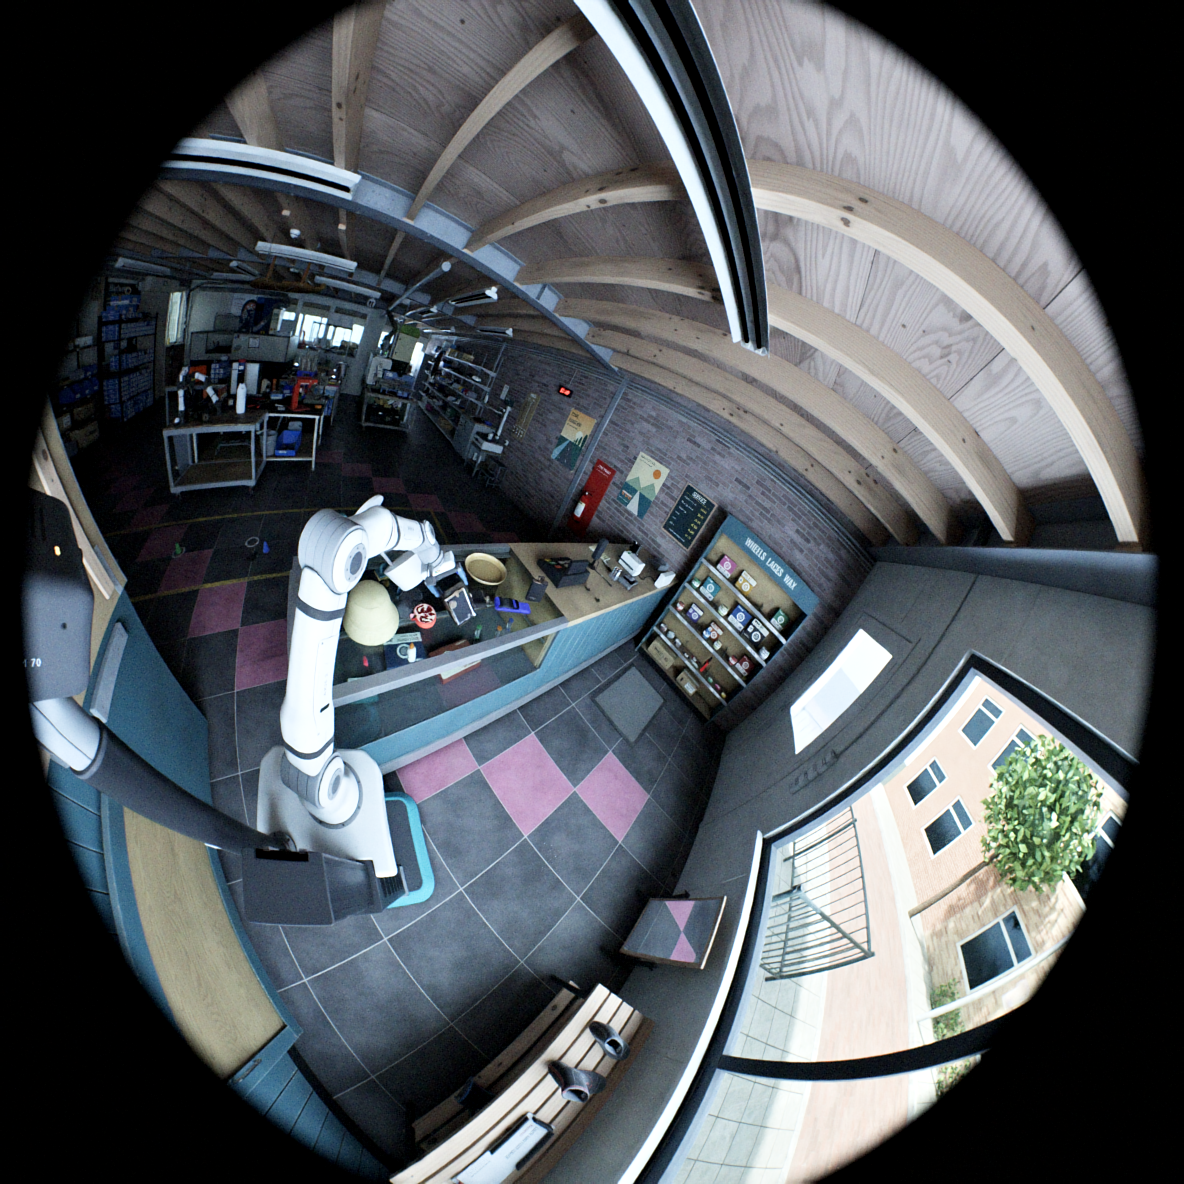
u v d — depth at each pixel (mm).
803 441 1520
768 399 1622
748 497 2562
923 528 915
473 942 621
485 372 5262
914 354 301
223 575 781
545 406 4181
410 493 3202
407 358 4289
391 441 4117
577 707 2217
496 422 5074
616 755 2020
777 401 1580
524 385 4461
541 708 2021
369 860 291
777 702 2296
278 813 204
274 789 228
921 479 674
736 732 2733
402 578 873
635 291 1381
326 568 240
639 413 3204
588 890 1092
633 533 3493
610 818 1556
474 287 2040
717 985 366
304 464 2167
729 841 1284
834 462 1390
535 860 1129
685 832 1668
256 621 908
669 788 1973
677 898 977
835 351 572
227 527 936
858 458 1218
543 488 4390
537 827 1299
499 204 723
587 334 2551
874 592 1548
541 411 4249
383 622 736
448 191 558
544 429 4248
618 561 2491
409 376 4002
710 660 2841
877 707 887
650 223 664
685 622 2915
